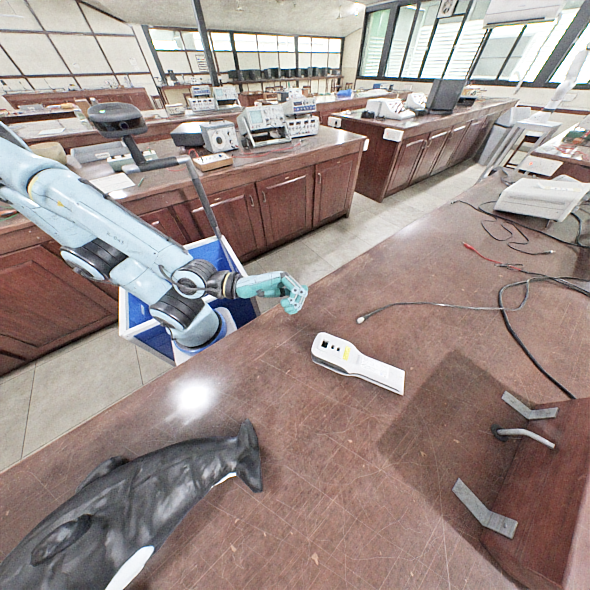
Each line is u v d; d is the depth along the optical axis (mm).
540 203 797
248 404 412
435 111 2613
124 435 380
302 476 340
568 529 226
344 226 2430
